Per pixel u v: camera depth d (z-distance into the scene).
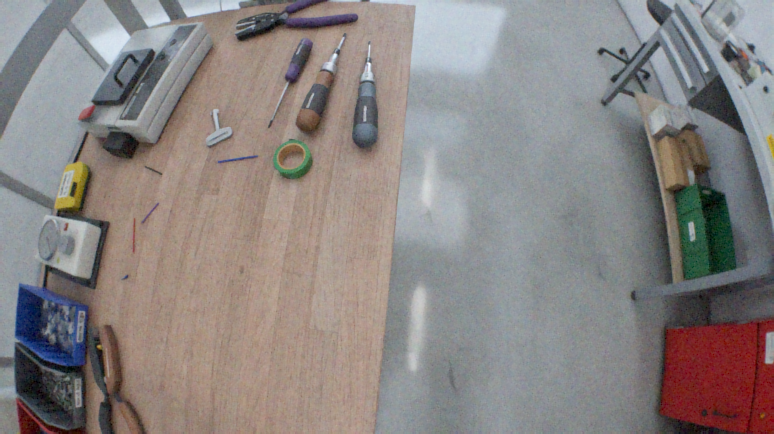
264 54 0.497
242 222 0.403
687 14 0.716
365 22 0.522
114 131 0.406
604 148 1.473
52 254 0.325
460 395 1.122
